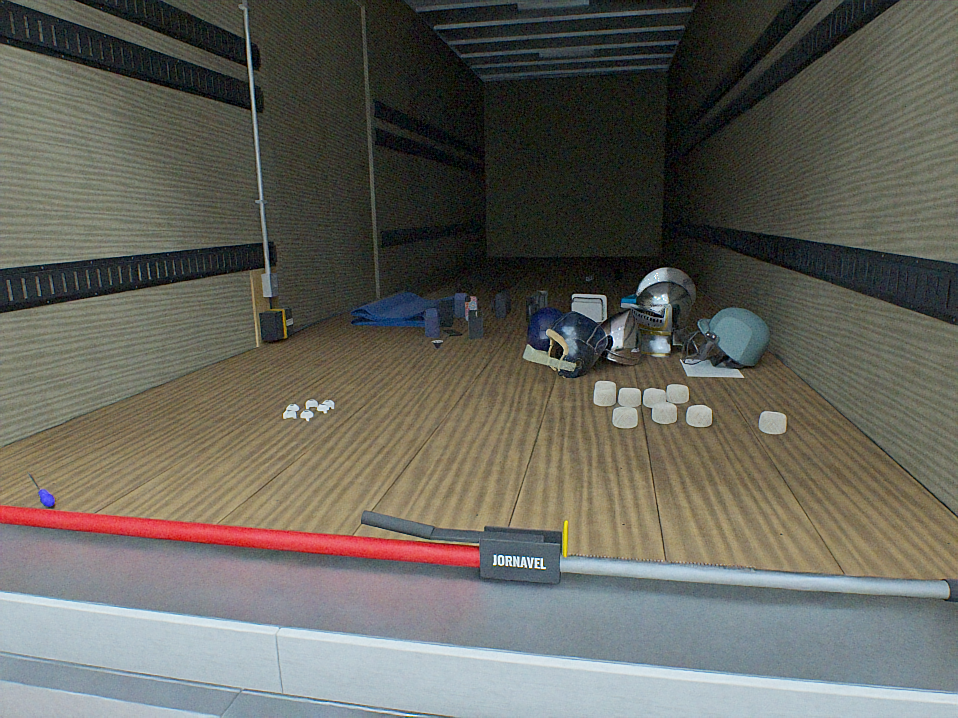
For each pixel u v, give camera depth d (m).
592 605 1.055
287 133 3.552
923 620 0.986
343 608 1.061
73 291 2.086
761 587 1.091
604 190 8.880
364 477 1.595
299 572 1.172
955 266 1.342
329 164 4.103
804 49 2.397
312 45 3.819
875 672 0.879
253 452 1.780
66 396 2.084
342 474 1.616
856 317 1.894
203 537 1.231
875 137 1.772
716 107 4.478
